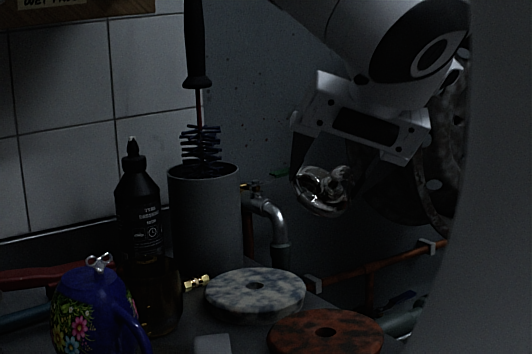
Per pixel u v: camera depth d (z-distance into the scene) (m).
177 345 0.859
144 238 1.005
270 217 1.136
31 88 1.003
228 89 1.187
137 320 0.772
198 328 0.901
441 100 1.086
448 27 0.530
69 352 0.735
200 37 0.997
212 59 1.160
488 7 0.128
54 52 1.010
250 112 1.219
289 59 1.240
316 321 0.852
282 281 0.968
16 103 0.995
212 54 1.158
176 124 1.142
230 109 1.197
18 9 0.792
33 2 0.800
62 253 1.069
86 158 1.071
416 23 0.515
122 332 0.744
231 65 1.181
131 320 0.725
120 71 1.073
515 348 0.115
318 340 0.806
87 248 1.090
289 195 1.298
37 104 1.013
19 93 0.994
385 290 1.484
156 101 1.115
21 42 0.980
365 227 1.415
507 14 0.121
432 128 1.091
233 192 1.039
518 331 0.115
